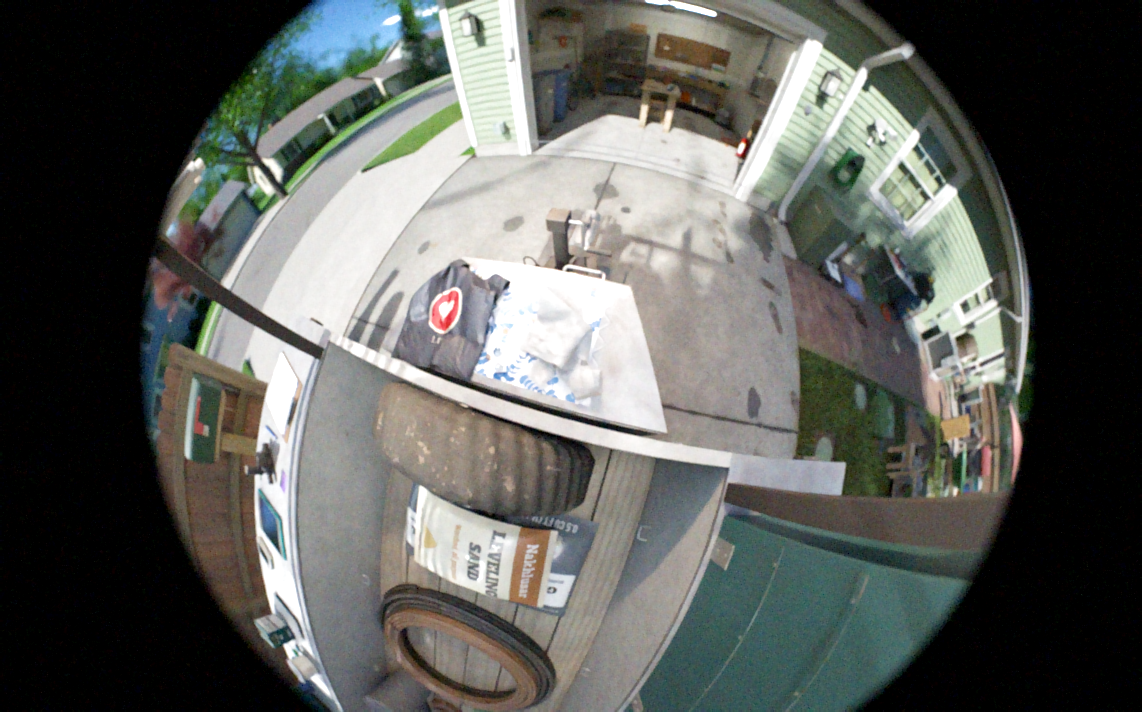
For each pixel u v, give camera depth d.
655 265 1.756
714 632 0.198
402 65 7.412
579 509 0.836
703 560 0.348
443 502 0.688
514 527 0.680
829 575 0.103
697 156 2.488
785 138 1.229
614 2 1.317
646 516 0.780
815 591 0.106
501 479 0.371
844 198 1.361
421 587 0.638
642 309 1.630
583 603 0.682
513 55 1.062
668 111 2.397
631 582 0.617
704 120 3.291
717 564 0.315
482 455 0.367
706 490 0.468
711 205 2.073
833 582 0.092
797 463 0.408
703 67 2.431
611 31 1.963
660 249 1.813
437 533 0.606
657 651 0.263
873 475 1.156
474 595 0.662
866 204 1.202
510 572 0.582
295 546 0.236
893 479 1.087
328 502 0.446
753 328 1.616
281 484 0.305
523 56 1.131
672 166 2.309
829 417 1.386
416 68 8.169
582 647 0.579
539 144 2.441
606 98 3.447
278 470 0.319
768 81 1.445
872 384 1.446
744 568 0.245
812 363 1.538
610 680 0.296
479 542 0.605
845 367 1.515
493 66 1.169
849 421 1.347
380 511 0.738
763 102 1.692
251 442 0.467
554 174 2.151
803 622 0.087
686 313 1.632
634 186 2.099
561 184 2.082
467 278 0.664
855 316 1.748
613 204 1.982
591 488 0.865
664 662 0.228
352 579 0.432
